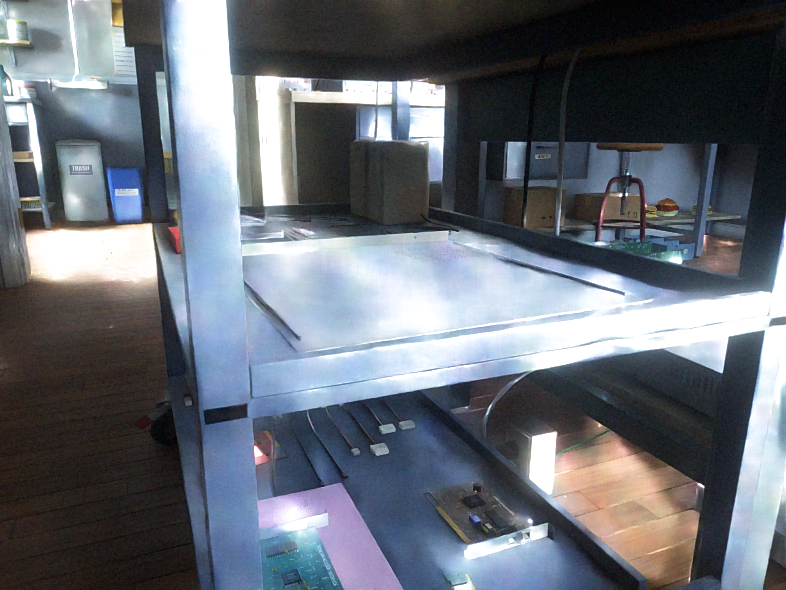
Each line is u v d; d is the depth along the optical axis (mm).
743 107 674
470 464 881
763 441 589
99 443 1237
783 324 557
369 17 796
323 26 862
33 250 3338
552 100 975
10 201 2463
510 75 1074
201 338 345
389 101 2282
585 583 646
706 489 747
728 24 633
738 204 3839
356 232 1019
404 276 686
